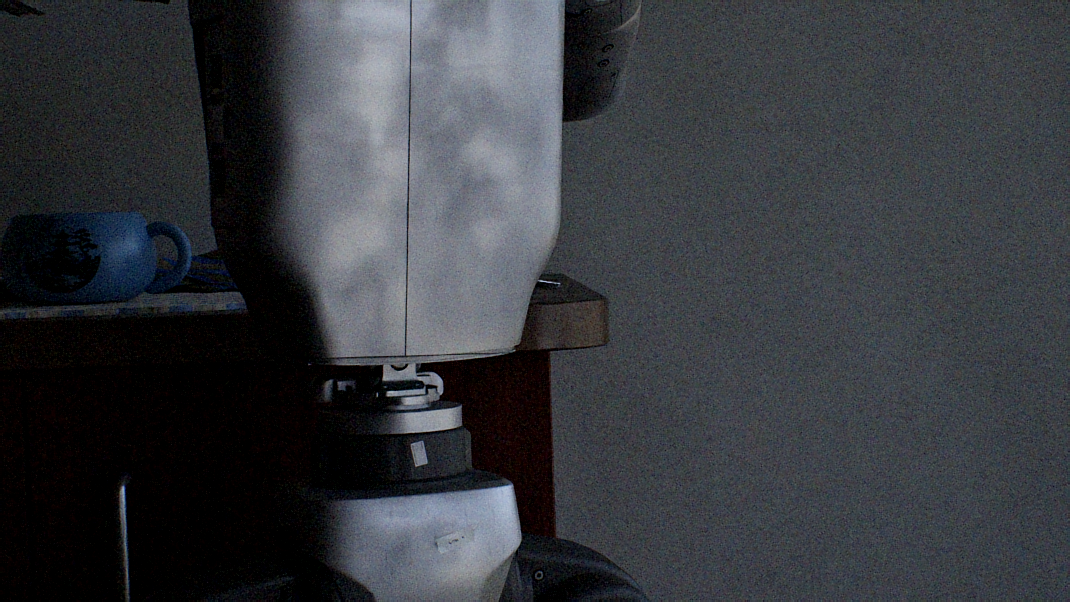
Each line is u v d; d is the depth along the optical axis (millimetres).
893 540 2120
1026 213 2115
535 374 1603
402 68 1356
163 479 1594
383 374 1408
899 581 2122
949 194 2111
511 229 1390
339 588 1368
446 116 1368
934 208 2111
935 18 2104
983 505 2123
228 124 1381
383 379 1408
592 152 2095
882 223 2109
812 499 2115
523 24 1384
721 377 2107
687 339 2105
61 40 2069
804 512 2116
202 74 1432
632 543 2109
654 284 2102
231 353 1568
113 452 1592
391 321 1367
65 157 2073
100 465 1591
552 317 1579
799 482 2114
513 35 1382
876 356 2113
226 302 1646
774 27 2098
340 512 1369
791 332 2109
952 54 2106
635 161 2097
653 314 2103
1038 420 2122
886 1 2102
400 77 1356
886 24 2102
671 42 2094
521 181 1390
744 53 2098
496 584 1402
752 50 2098
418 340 1375
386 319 1366
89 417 1590
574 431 2103
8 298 1776
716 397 2108
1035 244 2116
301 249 1345
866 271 2110
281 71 1335
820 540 2117
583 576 1455
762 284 2106
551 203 1403
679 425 2107
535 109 1392
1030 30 2109
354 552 1367
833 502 2116
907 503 2120
